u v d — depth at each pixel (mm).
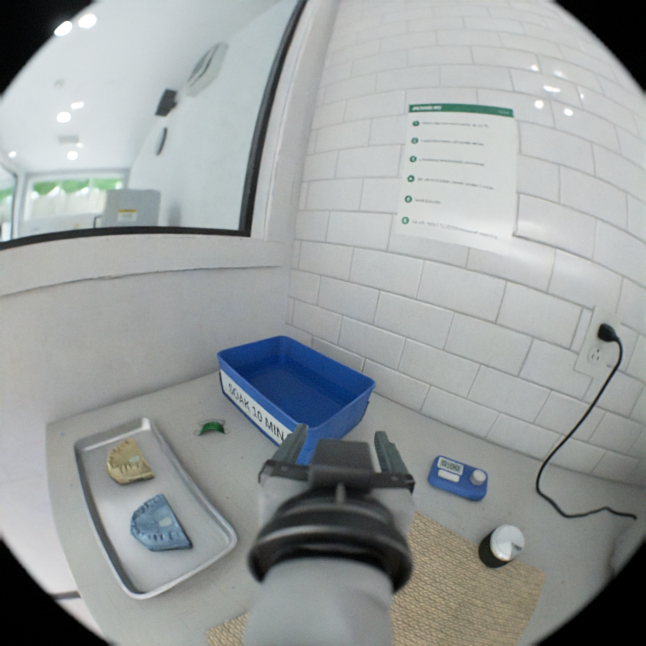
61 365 213
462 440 350
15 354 132
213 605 79
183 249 351
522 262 280
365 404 363
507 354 316
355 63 353
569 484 186
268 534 59
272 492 94
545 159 207
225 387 384
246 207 483
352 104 394
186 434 292
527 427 293
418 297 405
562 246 228
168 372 397
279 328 627
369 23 278
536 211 246
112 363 297
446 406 396
